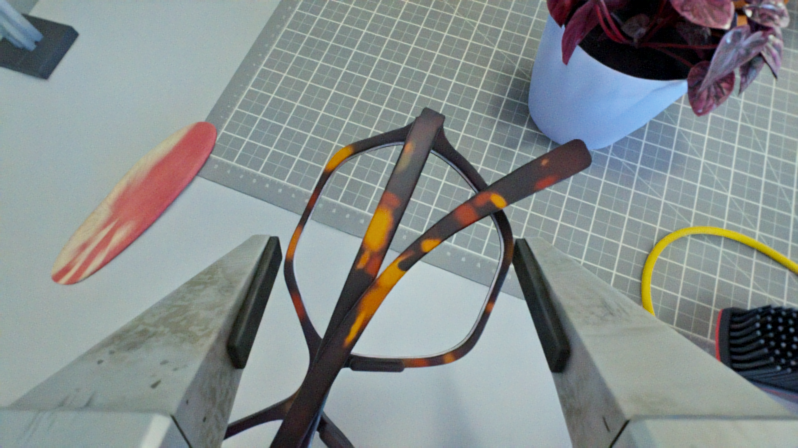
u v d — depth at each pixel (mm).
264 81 385
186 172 349
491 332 309
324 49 396
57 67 397
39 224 344
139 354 63
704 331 305
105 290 324
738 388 58
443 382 298
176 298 75
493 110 370
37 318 318
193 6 420
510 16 406
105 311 319
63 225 343
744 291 314
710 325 306
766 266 320
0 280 328
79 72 395
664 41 271
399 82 382
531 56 389
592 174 348
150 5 421
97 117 378
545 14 406
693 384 58
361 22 406
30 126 375
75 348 310
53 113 380
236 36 406
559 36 271
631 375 60
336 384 299
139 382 59
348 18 408
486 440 286
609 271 321
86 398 56
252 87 382
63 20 417
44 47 390
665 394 57
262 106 375
